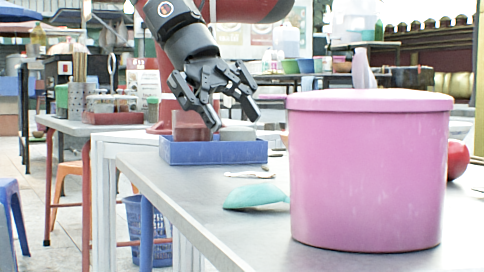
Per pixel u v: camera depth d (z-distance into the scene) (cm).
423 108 51.9
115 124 217.8
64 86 271.1
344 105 51.6
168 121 163.1
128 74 241.9
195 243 64.7
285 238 57.9
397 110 51.2
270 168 106.1
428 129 52.7
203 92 104.7
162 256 252.1
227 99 677.4
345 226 52.8
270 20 157.6
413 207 52.7
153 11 106.6
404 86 515.4
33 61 505.3
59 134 407.3
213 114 103.2
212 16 155.4
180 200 76.7
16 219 266.5
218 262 56.6
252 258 51.3
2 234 204.9
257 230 61.1
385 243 52.4
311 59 566.0
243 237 58.3
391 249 52.5
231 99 673.6
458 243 56.3
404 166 52.1
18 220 266.7
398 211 52.3
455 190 84.6
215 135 125.8
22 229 267.5
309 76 504.7
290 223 58.5
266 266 49.0
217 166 108.4
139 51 401.6
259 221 65.1
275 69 629.4
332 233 53.3
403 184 52.2
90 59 406.7
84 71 241.6
